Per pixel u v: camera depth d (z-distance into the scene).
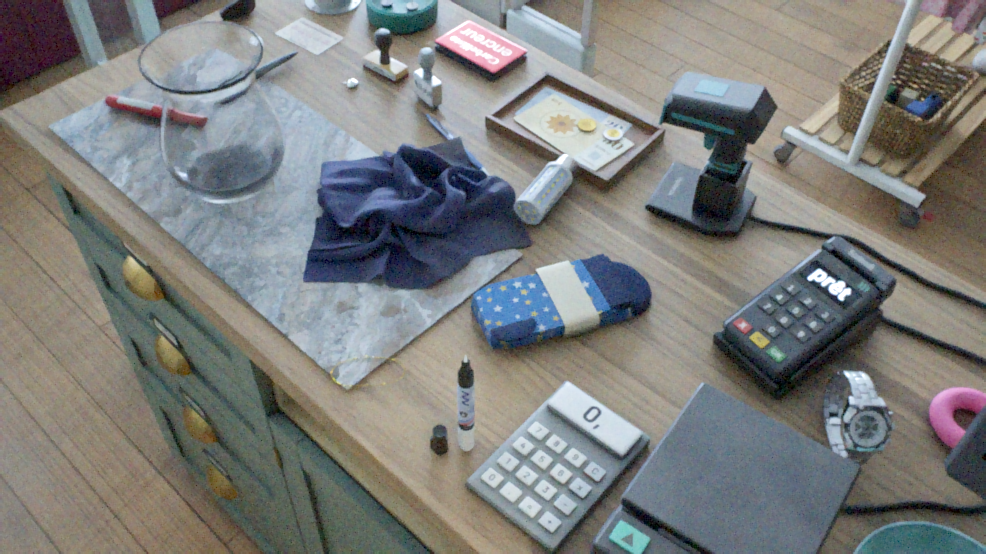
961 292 1.009
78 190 1.115
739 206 1.084
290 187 1.110
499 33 1.343
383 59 1.254
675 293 1.010
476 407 0.906
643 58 2.895
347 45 1.317
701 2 3.118
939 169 2.561
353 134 1.184
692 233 1.073
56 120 1.194
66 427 1.960
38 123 1.189
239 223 1.067
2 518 1.817
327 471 1.095
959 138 2.474
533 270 1.030
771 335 0.913
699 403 0.775
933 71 2.496
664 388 0.925
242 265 1.023
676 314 0.990
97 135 1.169
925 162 2.406
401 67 1.257
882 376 0.939
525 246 1.052
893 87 2.536
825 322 0.914
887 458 0.874
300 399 0.932
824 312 0.920
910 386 0.931
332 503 1.173
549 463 0.848
